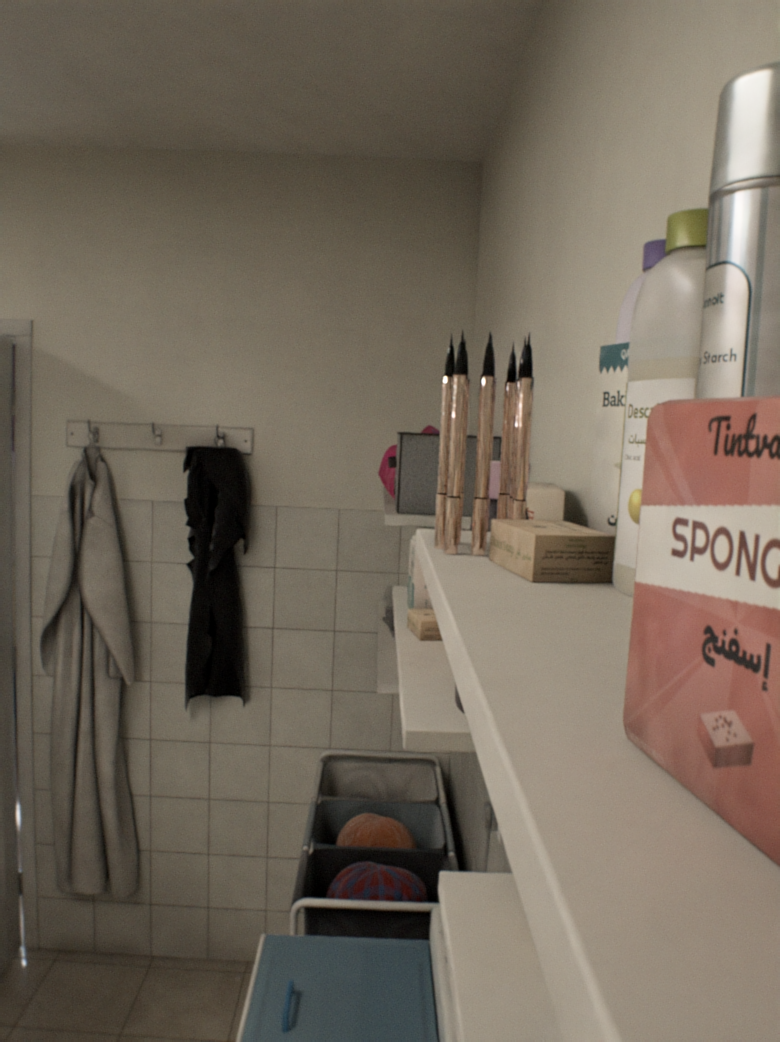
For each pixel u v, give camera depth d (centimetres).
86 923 275.6
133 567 262.2
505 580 50.2
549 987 15.4
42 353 254.7
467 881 77.7
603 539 50.2
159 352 254.9
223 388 256.2
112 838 259.7
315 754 269.2
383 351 255.2
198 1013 249.9
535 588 47.9
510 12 157.6
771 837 16.4
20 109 217.4
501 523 55.5
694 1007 12.3
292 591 263.2
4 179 248.8
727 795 18.1
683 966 13.3
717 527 19.1
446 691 95.1
